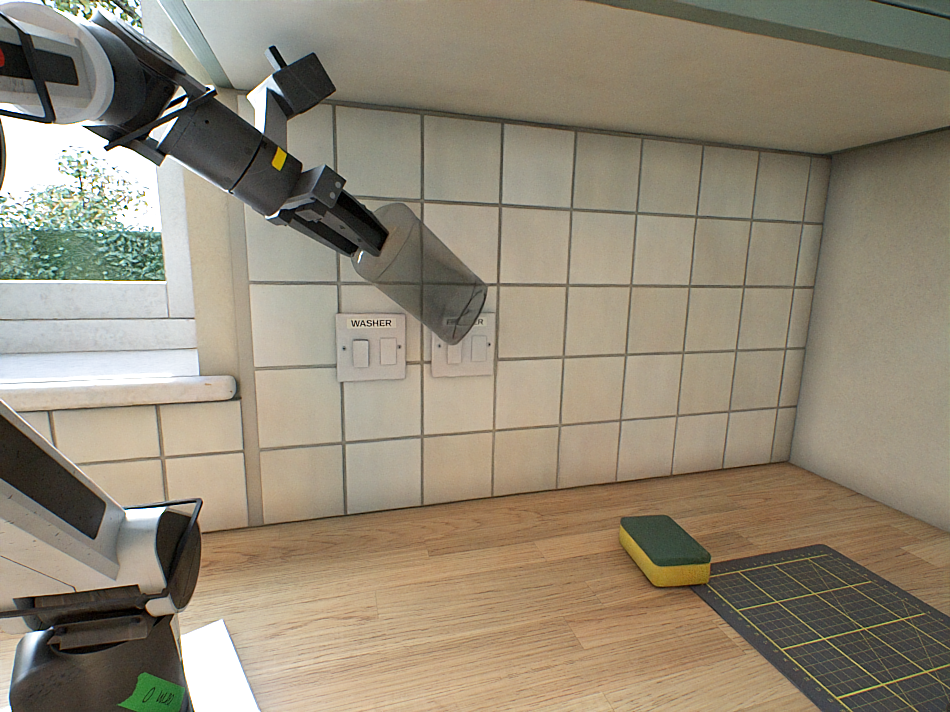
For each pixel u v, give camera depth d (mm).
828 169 759
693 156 686
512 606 473
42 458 211
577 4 339
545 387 684
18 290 663
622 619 459
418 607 469
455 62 440
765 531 619
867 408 722
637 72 454
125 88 286
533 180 626
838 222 755
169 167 687
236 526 596
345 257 577
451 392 645
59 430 524
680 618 462
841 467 762
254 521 604
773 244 754
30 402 493
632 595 493
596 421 721
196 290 546
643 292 702
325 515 625
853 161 731
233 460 581
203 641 410
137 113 329
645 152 664
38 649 292
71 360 626
